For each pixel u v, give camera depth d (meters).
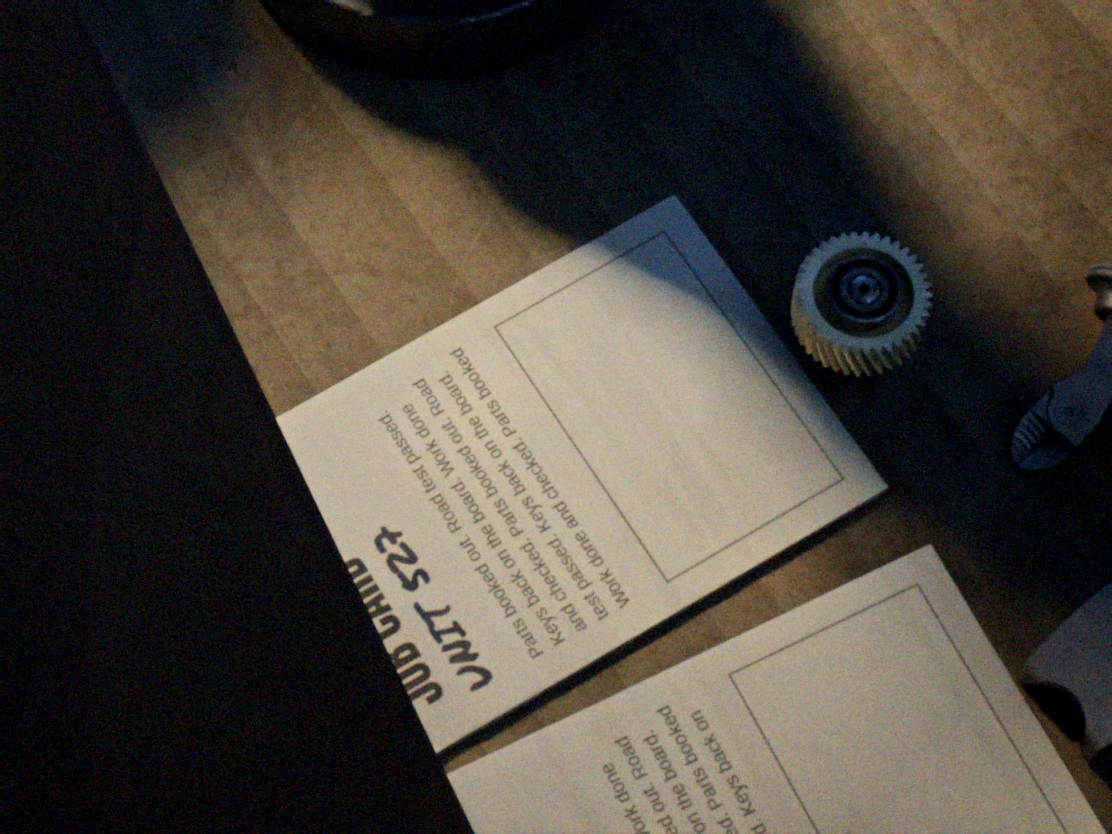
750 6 1.184
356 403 1.118
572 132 1.166
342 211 1.160
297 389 1.128
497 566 1.084
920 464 1.090
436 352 1.125
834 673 1.053
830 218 1.139
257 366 1.133
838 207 1.141
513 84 1.179
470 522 1.092
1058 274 1.119
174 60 1.198
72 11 0.212
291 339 1.137
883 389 1.105
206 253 1.157
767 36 1.178
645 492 1.091
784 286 1.128
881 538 1.079
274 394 1.127
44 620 0.216
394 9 1.145
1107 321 1.093
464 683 1.065
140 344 0.215
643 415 1.105
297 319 1.141
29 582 0.215
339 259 1.151
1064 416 1.081
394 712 0.223
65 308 0.213
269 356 1.135
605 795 1.041
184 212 1.166
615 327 1.122
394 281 1.144
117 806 0.219
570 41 1.185
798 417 1.099
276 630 0.220
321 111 1.181
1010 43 1.166
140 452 0.216
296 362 1.133
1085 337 1.107
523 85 1.178
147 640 0.218
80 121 0.212
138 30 1.206
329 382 1.128
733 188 1.149
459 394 1.116
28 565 0.215
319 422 1.116
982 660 1.050
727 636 1.068
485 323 1.128
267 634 0.220
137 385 0.215
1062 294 1.115
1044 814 1.024
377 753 0.223
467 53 1.163
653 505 1.089
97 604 0.217
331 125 1.178
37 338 0.213
